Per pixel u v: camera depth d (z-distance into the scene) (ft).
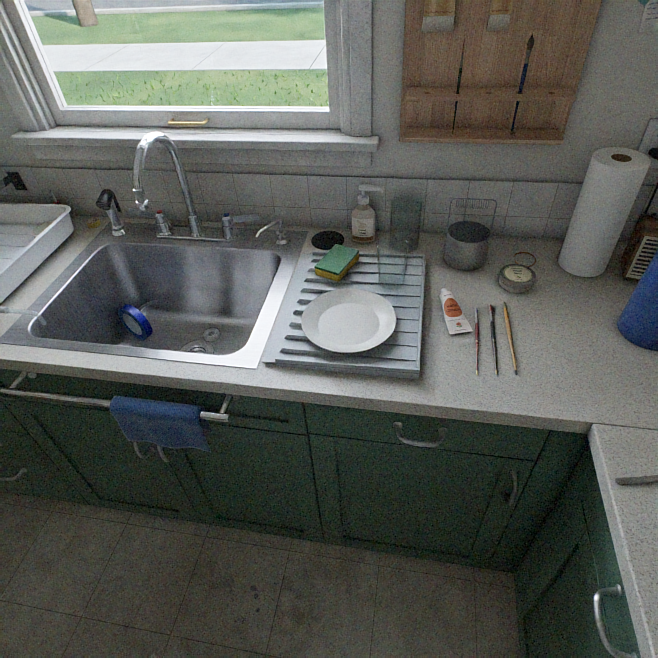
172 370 3.382
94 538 5.589
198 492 4.756
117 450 4.499
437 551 4.752
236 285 4.734
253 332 3.608
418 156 4.023
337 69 3.771
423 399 3.073
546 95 3.316
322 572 5.173
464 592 4.952
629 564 2.298
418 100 3.453
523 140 3.513
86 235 4.779
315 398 3.208
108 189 4.504
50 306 4.023
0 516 5.855
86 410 4.035
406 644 4.650
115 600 5.088
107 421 4.100
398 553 4.907
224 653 4.682
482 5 3.187
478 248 3.861
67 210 4.549
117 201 4.655
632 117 3.536
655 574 2.256
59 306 4.123
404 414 3.288
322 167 4.245
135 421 3.488
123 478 4.910
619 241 4.194
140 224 4.863
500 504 3.880
